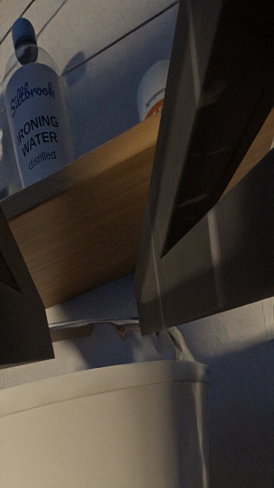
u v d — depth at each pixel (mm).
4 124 530
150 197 54
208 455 237
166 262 52
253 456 467
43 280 453
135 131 305
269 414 459
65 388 159
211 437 480
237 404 468
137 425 176
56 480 167
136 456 177
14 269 52
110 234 399
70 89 501
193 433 208
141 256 63
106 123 491
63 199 333
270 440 461
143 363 173
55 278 455
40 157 385
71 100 502
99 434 168
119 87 484
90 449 168
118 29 480
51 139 386
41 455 164
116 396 169
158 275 57
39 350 58
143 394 176
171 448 191
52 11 501
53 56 505
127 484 176
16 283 52
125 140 308
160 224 52
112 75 486
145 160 317
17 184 456
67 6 496
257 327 457
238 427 470
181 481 198
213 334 471
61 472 167
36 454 164
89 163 317
